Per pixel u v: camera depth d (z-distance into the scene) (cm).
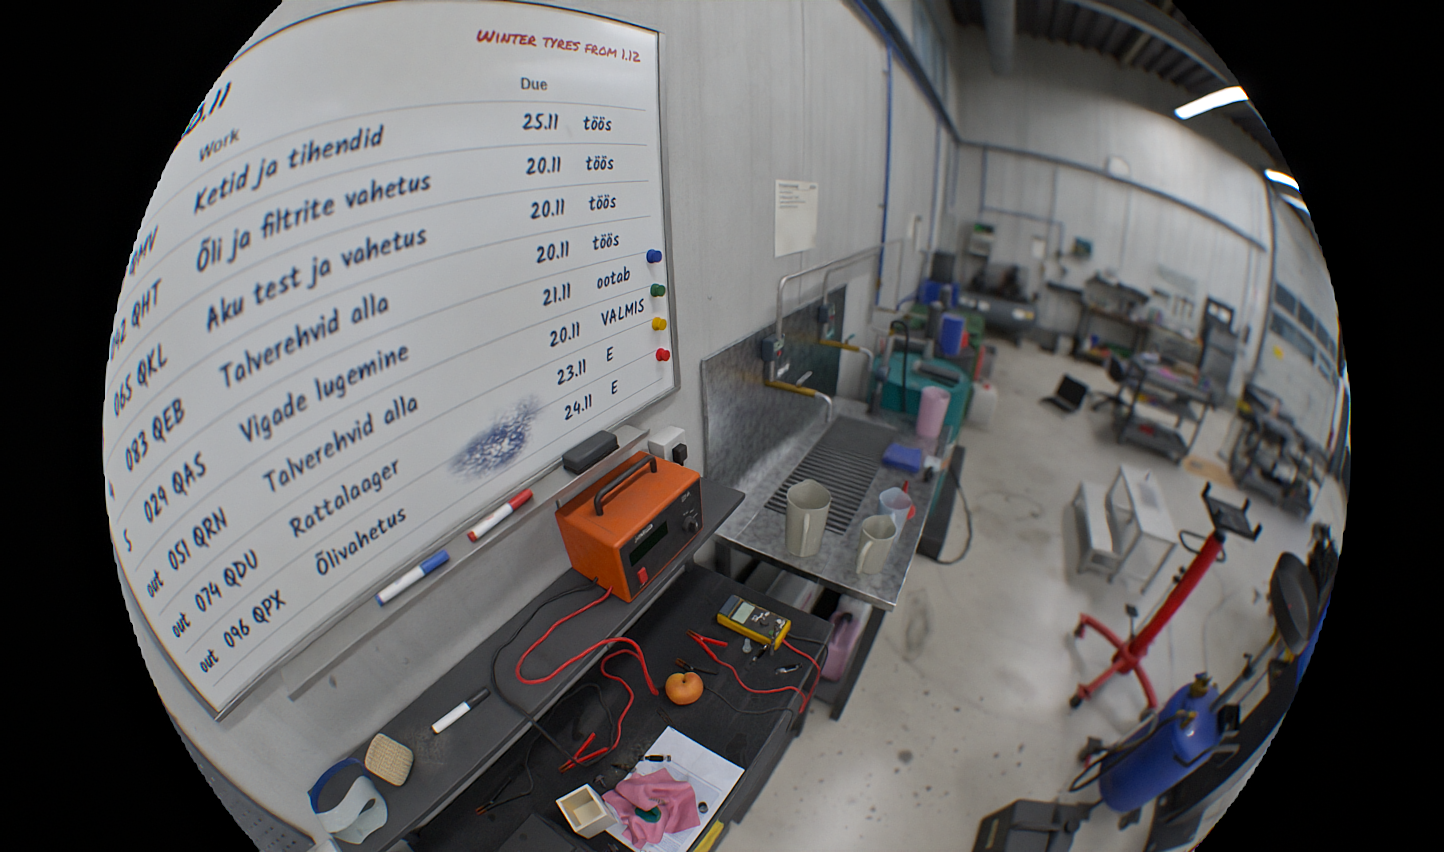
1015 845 82.2
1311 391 239.3
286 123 22.6
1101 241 465.5
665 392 102.0
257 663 31.6
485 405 62.3
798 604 165.7
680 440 106.4
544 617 77.8
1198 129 255.3
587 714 92.5
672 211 87.4
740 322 125.6
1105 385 466.2
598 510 78.1
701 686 95.1
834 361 208.2
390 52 29.2
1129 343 501.4
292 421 36.6
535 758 80.8
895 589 119.1
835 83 135.6
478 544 61.0
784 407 167.0
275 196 26.1
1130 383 342.3
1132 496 208.4
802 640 111.8
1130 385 342.9
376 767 40.4
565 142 58.5
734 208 106.4
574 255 68.5
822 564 129.2
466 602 68.0
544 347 69.2
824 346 189.4
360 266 39.6
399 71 31.9
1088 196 446.3
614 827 68.4
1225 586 170.4
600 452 79.8
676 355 101.0
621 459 96.9
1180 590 115.9
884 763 143.8
